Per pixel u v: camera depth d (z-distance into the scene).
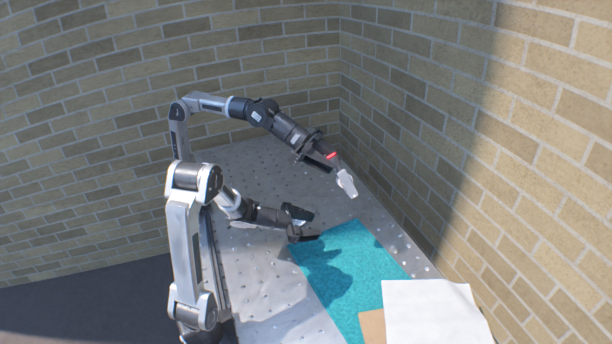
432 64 0.880
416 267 0.796
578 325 0.505
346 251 0.863
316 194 1.101
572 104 0.475
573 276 0.524
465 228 0.903
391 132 1.225
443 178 0.969
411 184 1.169
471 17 0.672
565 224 0.541
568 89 0.475
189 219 0.493
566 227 0.539
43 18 0.905
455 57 0.776
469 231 0.886
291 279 0.796
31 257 1.440
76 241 1.514
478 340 0.581
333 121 1.709
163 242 1.748
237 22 1.243
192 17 1.162
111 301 1.478
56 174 1.274
